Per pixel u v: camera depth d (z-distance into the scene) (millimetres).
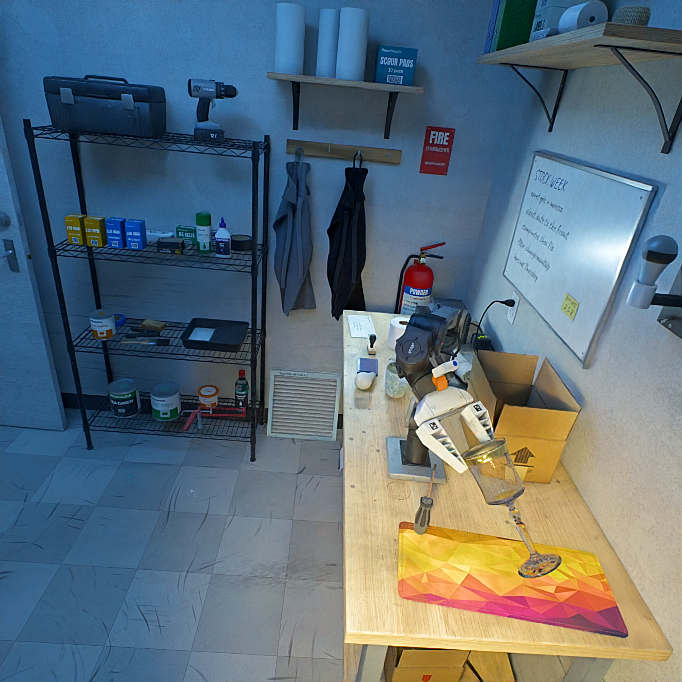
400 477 1259
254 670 1645
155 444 2603
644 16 1030
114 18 1926
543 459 1259
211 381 2731
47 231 1982
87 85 1786
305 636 1763
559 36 1030
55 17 1926
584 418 1294
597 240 1283
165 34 1951
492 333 2044
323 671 1662
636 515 1059
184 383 2739
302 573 1991
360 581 988
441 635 903
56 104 1813
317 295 2482
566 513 1209
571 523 1181
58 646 1656
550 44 1072
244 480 2426
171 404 2506
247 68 2006
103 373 2710
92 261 2374
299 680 1630
